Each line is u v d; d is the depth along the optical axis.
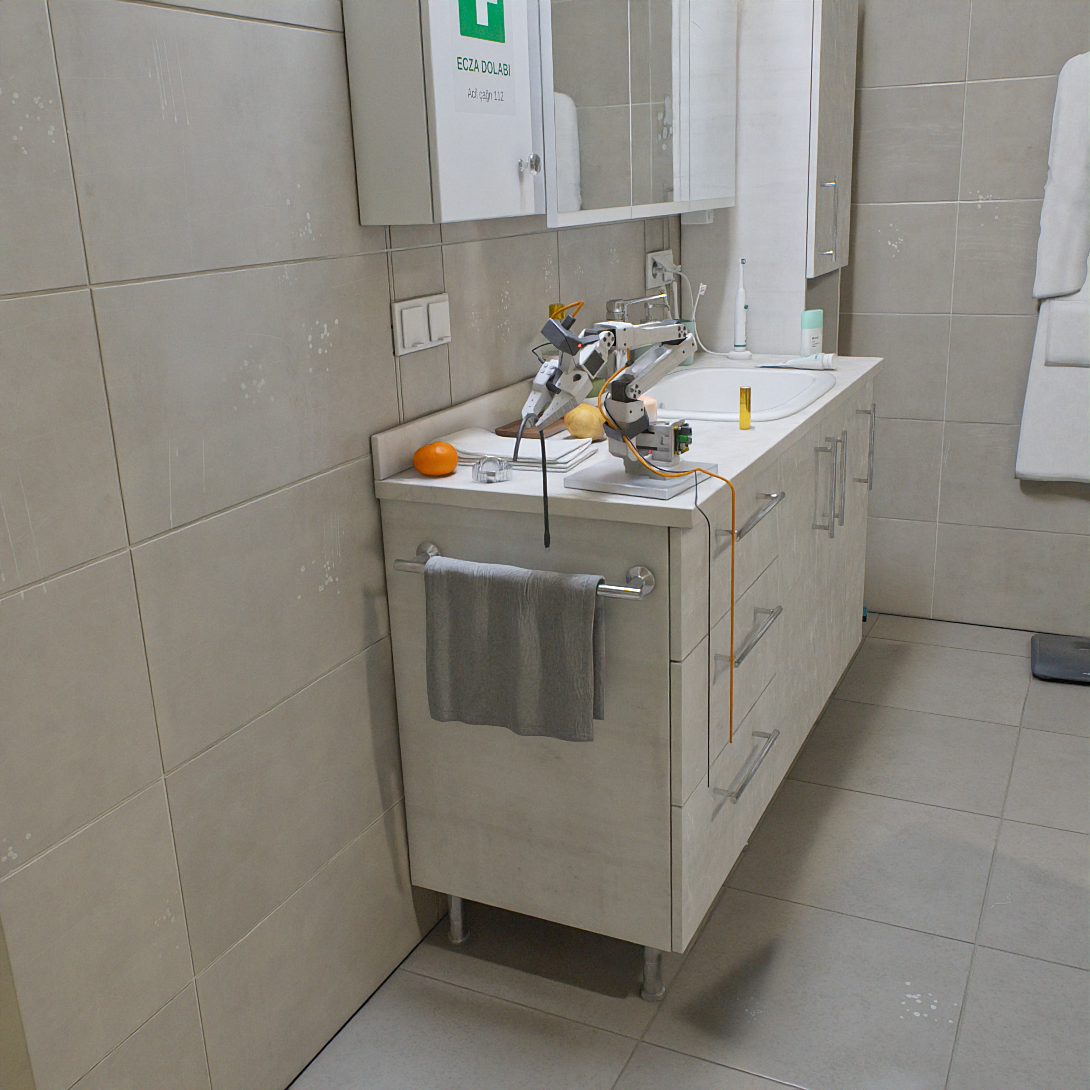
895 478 3.392
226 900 1.580
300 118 1.561
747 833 2.105
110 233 1.288
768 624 1.922
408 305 1.826
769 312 2.882
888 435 3.366
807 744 2.737
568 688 1.663
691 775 1.758
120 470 1.334
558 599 1.631
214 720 1.522
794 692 2.341
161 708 1.432
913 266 3.205
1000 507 3.286
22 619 1.232
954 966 1.958
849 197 3.086
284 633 1.637
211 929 1.557
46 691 1.270
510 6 1.757
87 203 1.256
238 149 1.459
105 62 1.260
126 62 1.286
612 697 1.731
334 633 1.746
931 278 3.194
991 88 2.999
